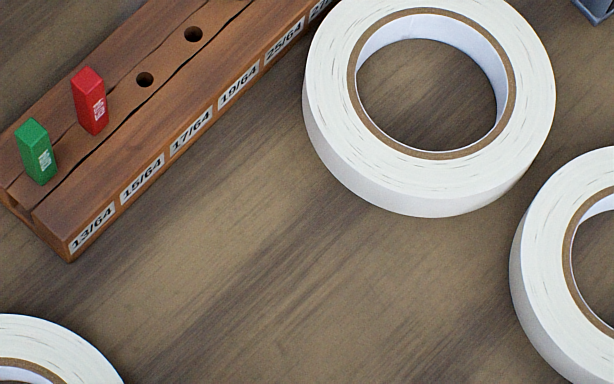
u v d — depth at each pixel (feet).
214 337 1.956
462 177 2.003
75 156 1.930
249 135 2.090
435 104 2.141
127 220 2.016
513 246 2.032
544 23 2.221
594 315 1.935
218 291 1.985
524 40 2.108
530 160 2.025
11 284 1.960
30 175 1.887
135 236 2.007
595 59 2.202
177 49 2.014
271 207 2.046
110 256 1.991
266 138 2.091
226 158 2.071
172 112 1.972
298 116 2.111
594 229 2.079
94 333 1.942
